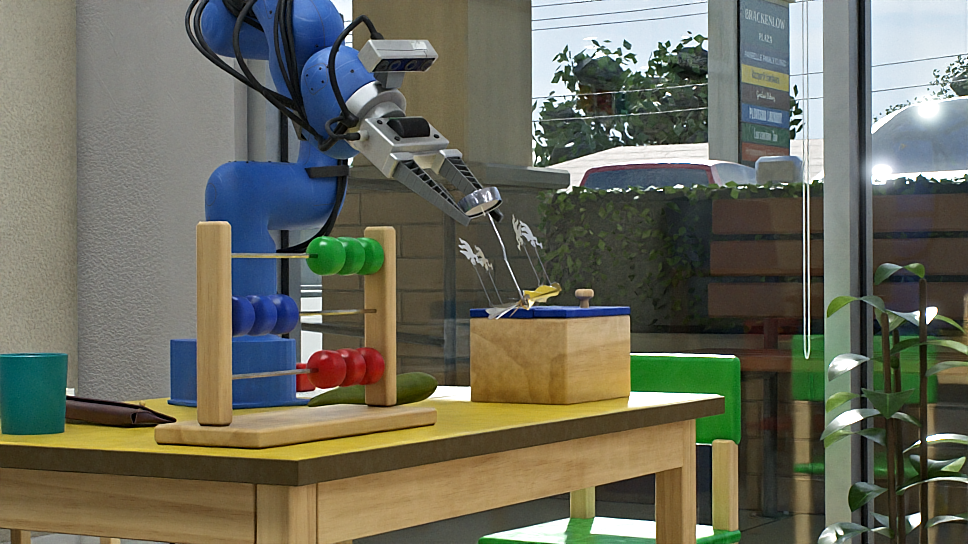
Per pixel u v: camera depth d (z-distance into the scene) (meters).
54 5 3.843
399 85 2.020
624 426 2.135
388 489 1.767
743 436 5.253
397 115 2.021
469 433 1.850
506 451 1.958
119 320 3.842
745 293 5.095
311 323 5.840
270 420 1.771
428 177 1.958
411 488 1.802
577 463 2.094
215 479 1.643
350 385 1.887
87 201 3.883
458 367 5.707
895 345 2.617
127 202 3.830
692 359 2.798
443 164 2.010
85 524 1.752
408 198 5.793
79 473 1.755
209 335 1.705
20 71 3.759
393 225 5.820
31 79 3.786
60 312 3.854
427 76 5.840
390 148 1.965
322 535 1.676
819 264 5.008
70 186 3.881
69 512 1.761
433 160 2.018
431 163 2.029
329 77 1.982
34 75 3.793
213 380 1.703
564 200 5.653
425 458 1.773
